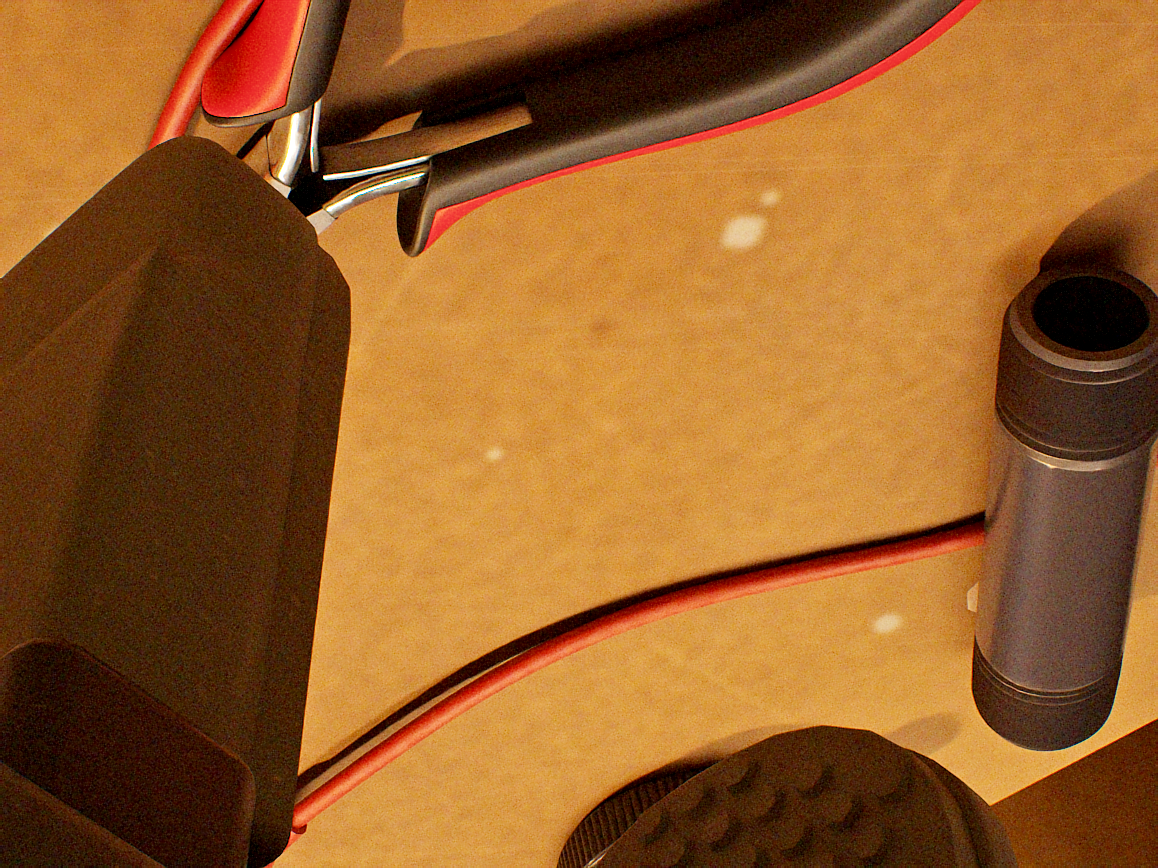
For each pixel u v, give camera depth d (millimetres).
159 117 219
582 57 224
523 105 220
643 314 251
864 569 285
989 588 278
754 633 296
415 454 260
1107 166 247
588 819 316
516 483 266
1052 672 279
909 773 140
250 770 80
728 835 148
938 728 319
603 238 241
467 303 245
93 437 87
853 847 139
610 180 236
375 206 233
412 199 229
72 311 107
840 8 213
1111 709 295
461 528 270
